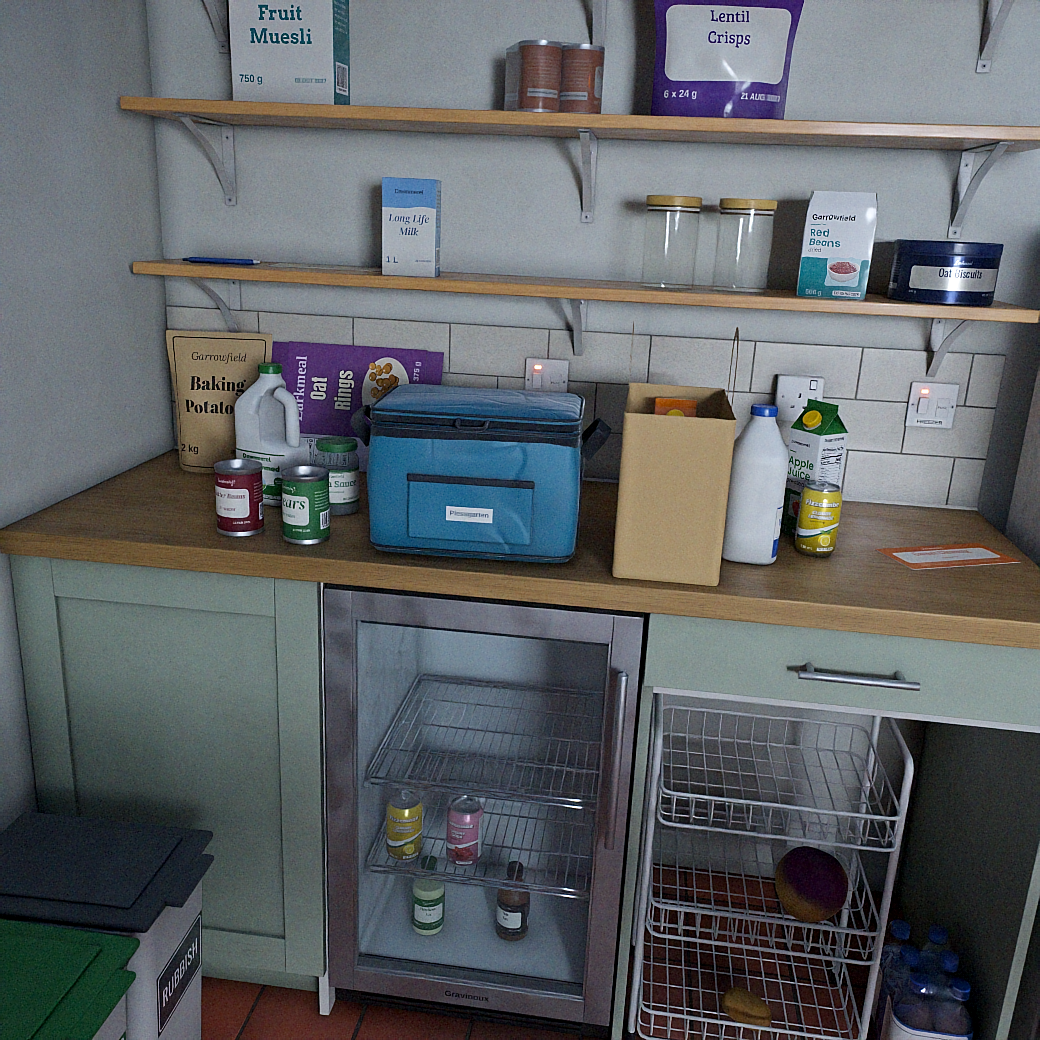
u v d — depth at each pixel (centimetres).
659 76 163.9
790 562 156.7
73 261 169.7
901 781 211.3
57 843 149.1
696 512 142.0
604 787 156.3
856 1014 170.5
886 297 174.8
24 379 159.0
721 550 143.5
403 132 186.8
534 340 193.9
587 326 192.6
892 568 156.1
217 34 184.9
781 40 159.6
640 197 184.4
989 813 168.5
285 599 153.8
